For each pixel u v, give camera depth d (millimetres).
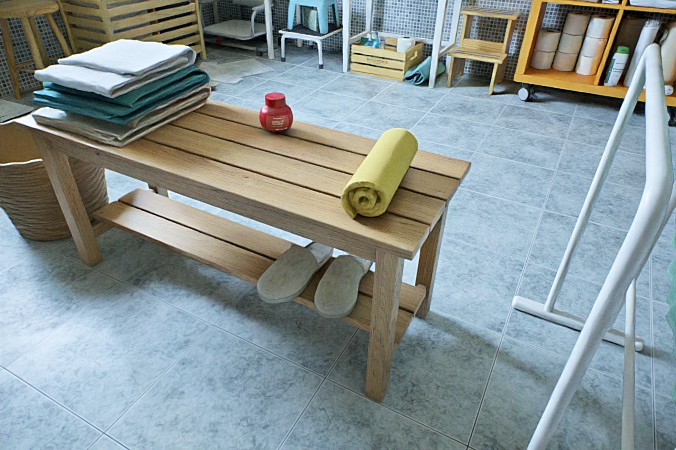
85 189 1473
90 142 1059
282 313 1260
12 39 2485
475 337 1203
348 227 806
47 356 1135
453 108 2502
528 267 1435
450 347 1175
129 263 1420
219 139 1085
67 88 1087
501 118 2399
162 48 1180
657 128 527
